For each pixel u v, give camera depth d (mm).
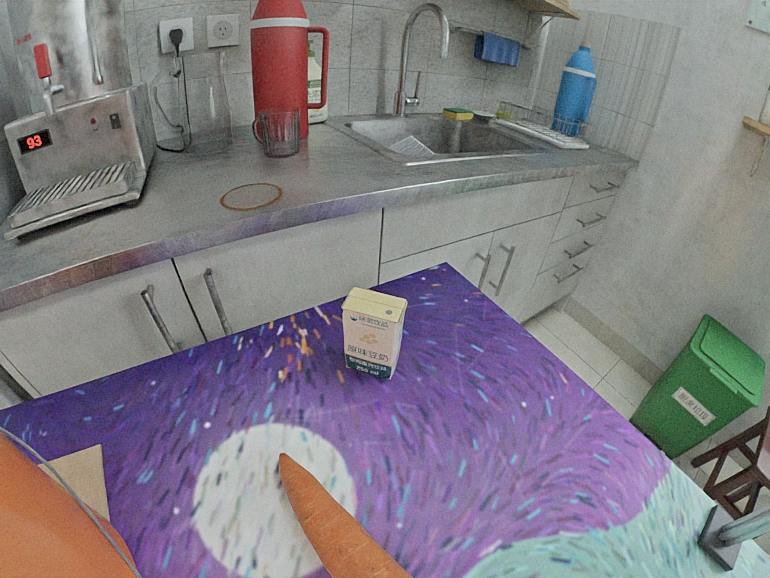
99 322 360
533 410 353
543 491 272
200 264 420
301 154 604
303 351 398
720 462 679
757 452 492
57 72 290
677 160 914
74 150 370
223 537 209
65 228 334
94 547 120
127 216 371
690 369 783
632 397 1143
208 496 236
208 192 442
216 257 429
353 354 364
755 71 563
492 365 407
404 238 625
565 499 263
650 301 1148
